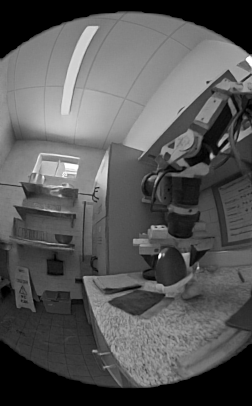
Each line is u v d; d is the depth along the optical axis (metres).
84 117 1.525
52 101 1.086
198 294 0.213
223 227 0.440
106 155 0.894
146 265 0.660
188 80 0.600
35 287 1.030
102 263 0.641
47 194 1.596
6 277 0.823
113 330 0.124
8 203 1.231
